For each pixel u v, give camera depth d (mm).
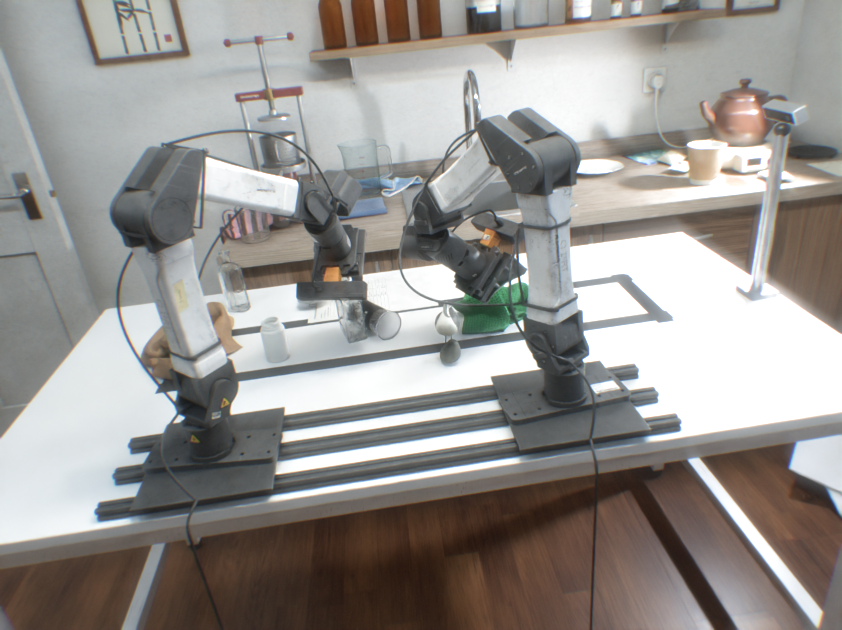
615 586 1592
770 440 938
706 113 1828
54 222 1939
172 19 1865
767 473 1900
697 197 1659
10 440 1054
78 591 1742
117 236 2147
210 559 1801
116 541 870
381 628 1547
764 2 2008
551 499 1887
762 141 1844
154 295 805
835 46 1918
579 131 2145
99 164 2038
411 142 2105
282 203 909
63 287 2035
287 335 1309
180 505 859
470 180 917
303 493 867
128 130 2001
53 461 989
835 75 1933
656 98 2089
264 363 1210
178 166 743
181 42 1887
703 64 2087
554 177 812
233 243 1681
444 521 1848
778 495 1816
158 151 782
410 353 1191
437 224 1046
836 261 1812
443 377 1103
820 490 1818
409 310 1361
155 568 1516
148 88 1952
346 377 1135
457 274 1135
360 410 1002
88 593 1732
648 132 2170
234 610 1636
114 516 853
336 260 1090
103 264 2186
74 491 918
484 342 1202
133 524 848
